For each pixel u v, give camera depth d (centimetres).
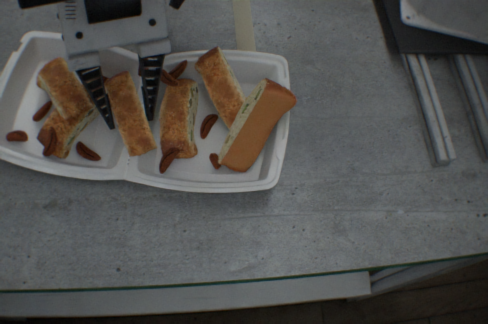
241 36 48.9
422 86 44.7
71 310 88.1
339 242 39.6
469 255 40.1
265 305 91.3
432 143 42.6
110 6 30.4
